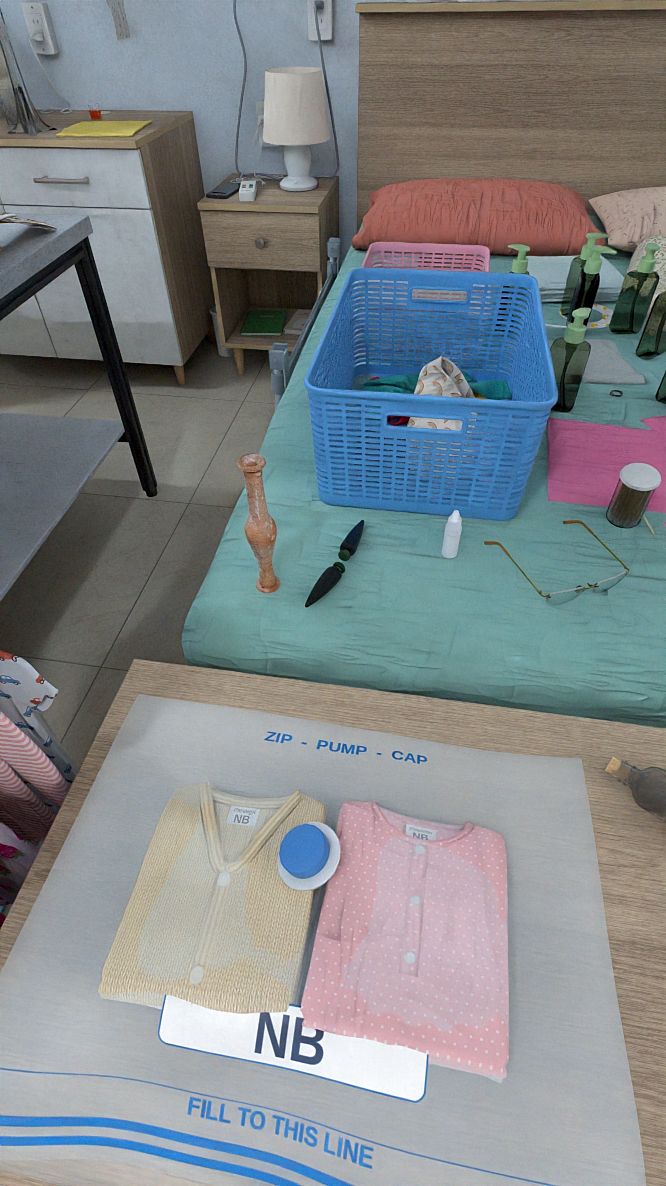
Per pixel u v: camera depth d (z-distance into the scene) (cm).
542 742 58.5
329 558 84.2
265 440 106.3
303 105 172.1
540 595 75.1
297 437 105.1
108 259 189.4
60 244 118.4
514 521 89.1
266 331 220.2
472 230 162.3
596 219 189.4
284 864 44.4
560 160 186.9
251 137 200.6
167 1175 37.9
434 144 189.2
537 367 88.6
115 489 179.4
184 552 159.7
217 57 187.0
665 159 182.5
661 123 176.7
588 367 121.0
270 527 72.1
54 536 164.9
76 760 118.2
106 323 140.0
